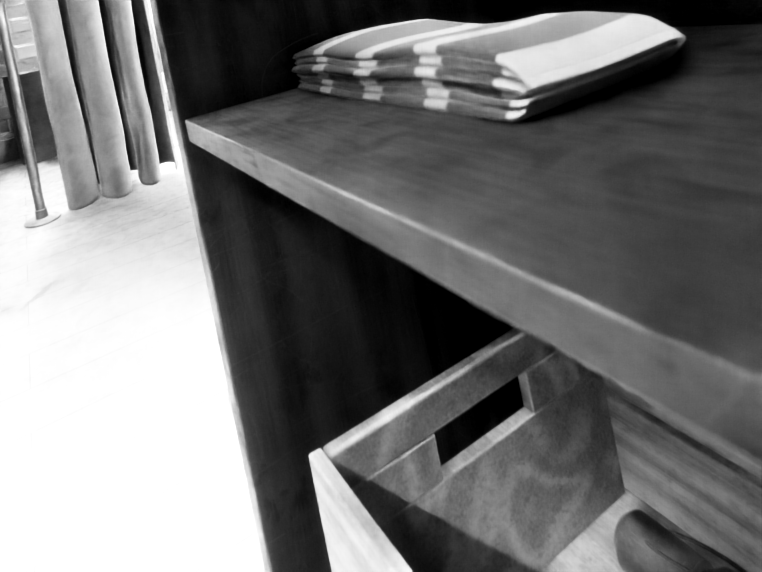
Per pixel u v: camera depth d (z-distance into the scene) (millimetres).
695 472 425
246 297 440
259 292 445
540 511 443
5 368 1012
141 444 767
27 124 1806
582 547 450
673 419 434
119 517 659
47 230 1706
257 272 445
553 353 464
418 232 177
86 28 1783
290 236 460
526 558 433
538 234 157
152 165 1867
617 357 119
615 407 480
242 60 455
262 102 438
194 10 441
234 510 639
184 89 432
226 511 640
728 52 314
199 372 896
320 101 399
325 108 373
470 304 535
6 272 1446
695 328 110
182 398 843
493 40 293
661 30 293
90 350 1017
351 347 476
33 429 838
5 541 656
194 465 714
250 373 436
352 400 472
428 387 412
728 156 183
